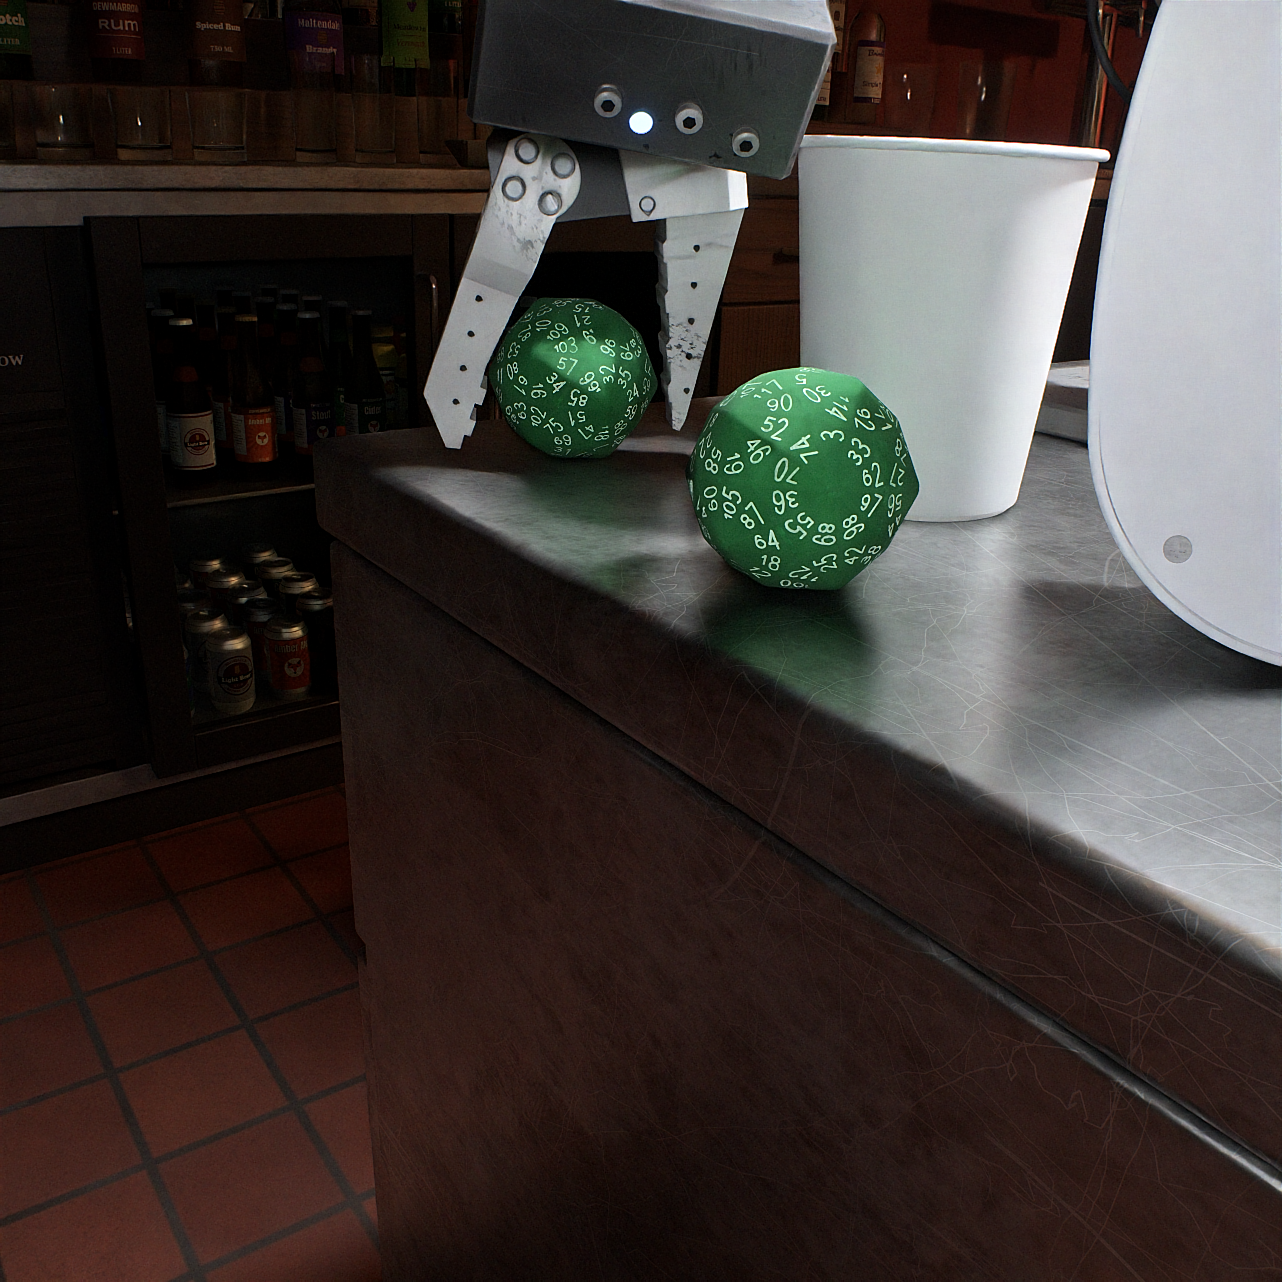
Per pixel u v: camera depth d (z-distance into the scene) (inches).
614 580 10.20
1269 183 7.61
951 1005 7.44
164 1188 45.16
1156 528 8.60
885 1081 8.10
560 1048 12.18
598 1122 11.81
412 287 63.61
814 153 11.42
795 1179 9.20
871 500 9.22
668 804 9.65
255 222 57.61
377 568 13.85
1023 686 8.43
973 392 11.54
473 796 12.72
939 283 11.06
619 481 13.24
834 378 9.40
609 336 13.18
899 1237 8.29
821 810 8.11
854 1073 8.35
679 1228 10.87
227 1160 46.61
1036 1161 7.09
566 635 10.46
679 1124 10.50
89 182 53.58
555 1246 13.32
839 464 9.05
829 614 9.62
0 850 63.53
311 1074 51.24
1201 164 7.71
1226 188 7.71
